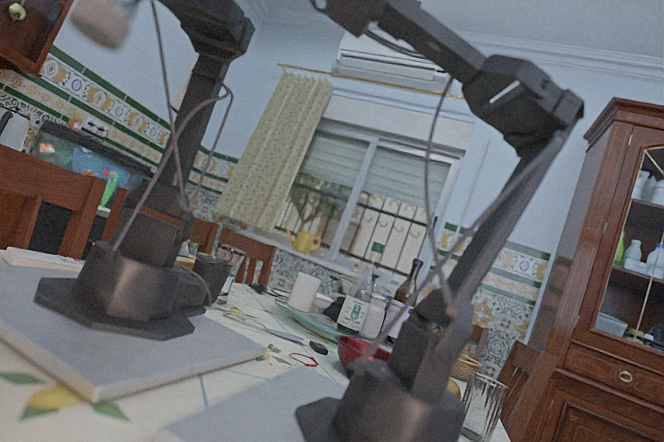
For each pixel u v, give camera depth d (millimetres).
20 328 359
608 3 1880
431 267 2296
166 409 352
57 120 1936
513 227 413
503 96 457
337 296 1518
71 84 1943
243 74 3092
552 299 1841
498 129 482
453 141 2446
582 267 1704
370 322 1022
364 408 363
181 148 530
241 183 2648
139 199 529
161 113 2518
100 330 429
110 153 1905
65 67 1892
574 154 2195
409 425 342
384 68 2527
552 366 929
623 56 2146
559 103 399
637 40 2019
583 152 2182
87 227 841
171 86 2523
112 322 445
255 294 1290
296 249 2549
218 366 495
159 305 511
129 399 344
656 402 1517
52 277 523
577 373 1699
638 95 2157
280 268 2599
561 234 2114
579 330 1657
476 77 425
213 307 851
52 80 1857
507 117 450
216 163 2963
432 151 2569
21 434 248
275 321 965
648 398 1528
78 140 1742
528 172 378
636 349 1578
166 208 524
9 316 374
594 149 1997
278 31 3081
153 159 2565
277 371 586
